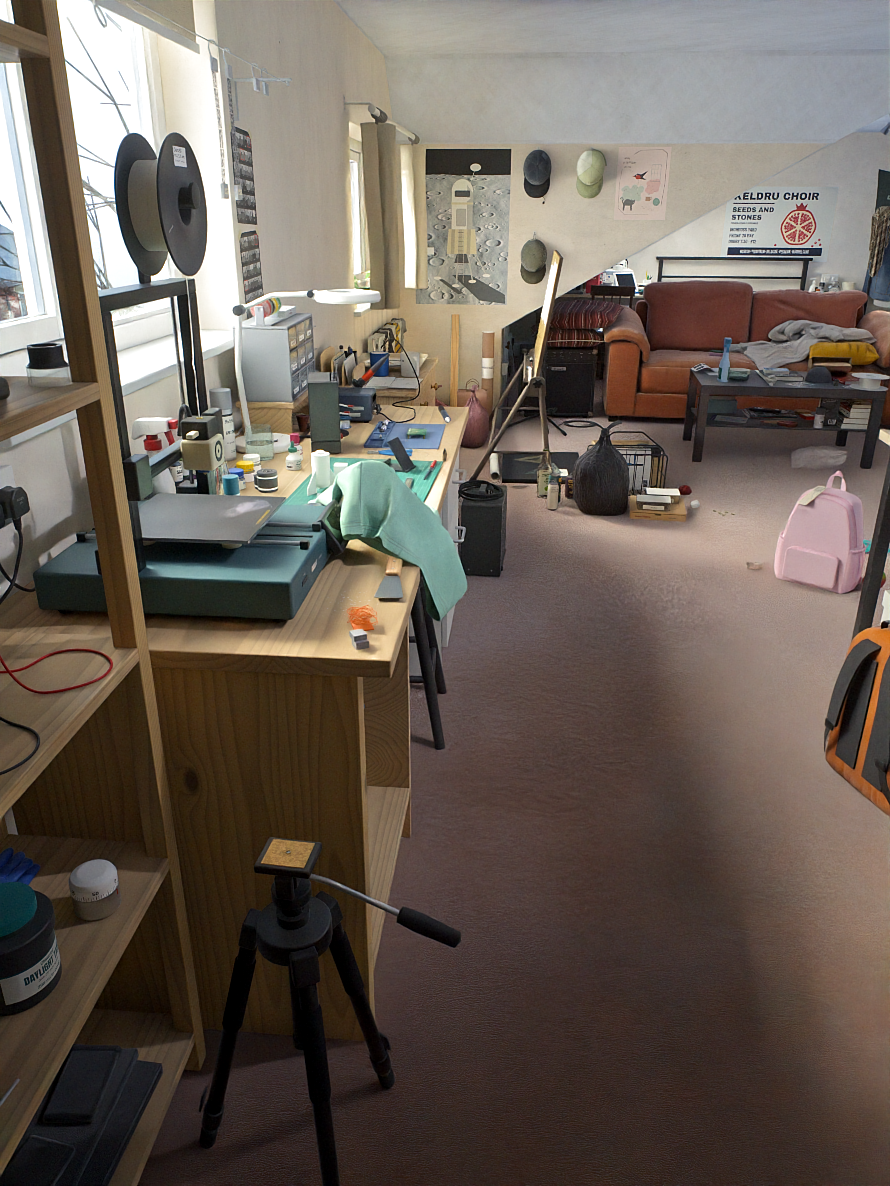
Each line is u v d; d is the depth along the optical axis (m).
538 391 4.645
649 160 5.332
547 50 4.743
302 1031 1.141
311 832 1.391
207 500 1.563
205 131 2.409
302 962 1.120
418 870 1.971
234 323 2.605
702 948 1.765
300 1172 1.349
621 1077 1.500
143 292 1.316
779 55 4.747
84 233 1.003
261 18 2.686
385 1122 1.423
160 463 1.348
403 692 1.921
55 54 0.928
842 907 1.870
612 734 2.492
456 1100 1.459
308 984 1.127
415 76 5.001
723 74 4.869
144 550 1.433
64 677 1.113
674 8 3.767
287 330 2.353
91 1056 1.365
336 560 1.606
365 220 5.392
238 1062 1.523
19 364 1.754
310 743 1.325
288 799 1.370
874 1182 1.338
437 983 1.681
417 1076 1.499
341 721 1.305
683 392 6.071
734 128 5.177
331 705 1.296
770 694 2.703
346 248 4.082
